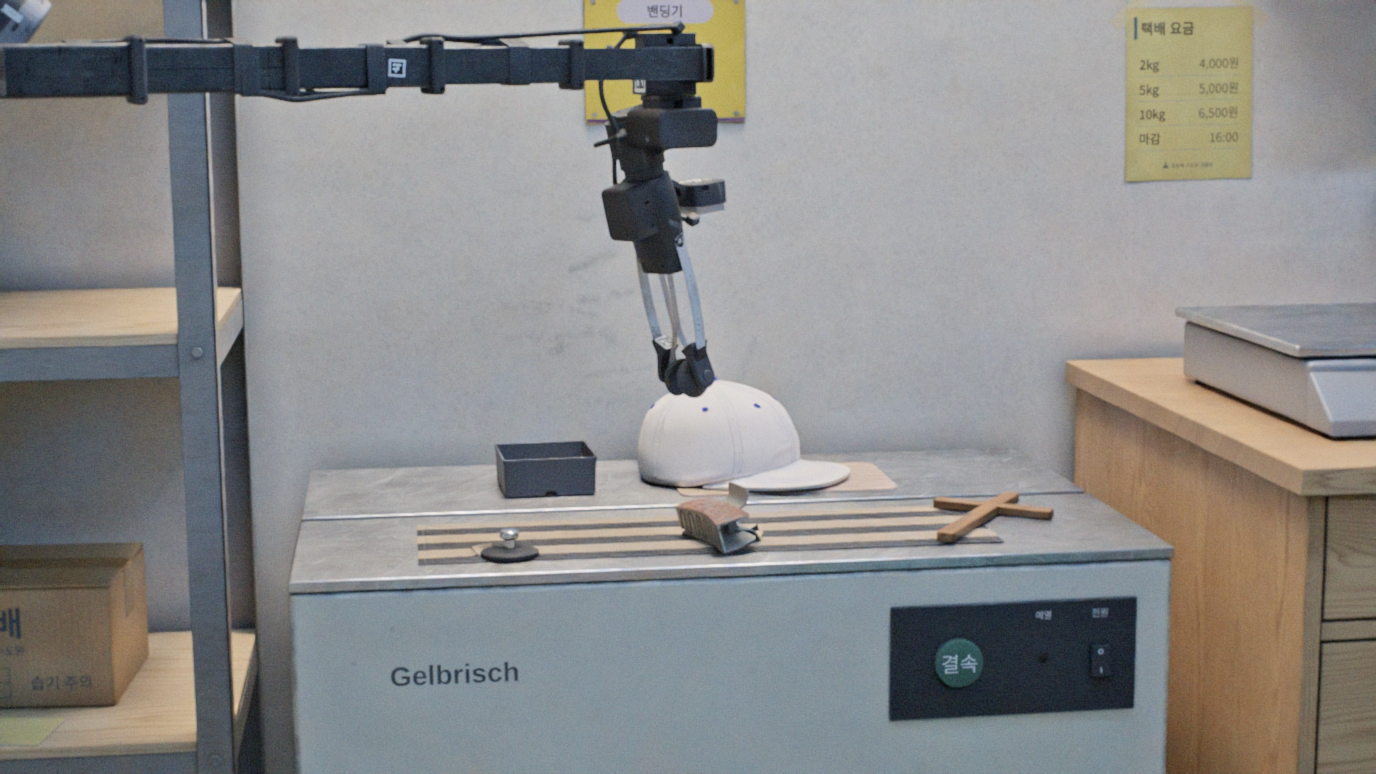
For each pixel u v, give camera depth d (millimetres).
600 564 2130
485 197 2632
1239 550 2221
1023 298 2744
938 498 2373
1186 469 2367
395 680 2097
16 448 2603
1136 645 2196
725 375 2707
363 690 2094
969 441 2764
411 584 2084
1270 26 2732
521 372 2672
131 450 2622
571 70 1947
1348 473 2032
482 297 2651
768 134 2667
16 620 2312
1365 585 2069
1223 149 2748
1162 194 2748
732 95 2650
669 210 2077
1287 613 2103
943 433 2758
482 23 2599
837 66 2665
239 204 2537
